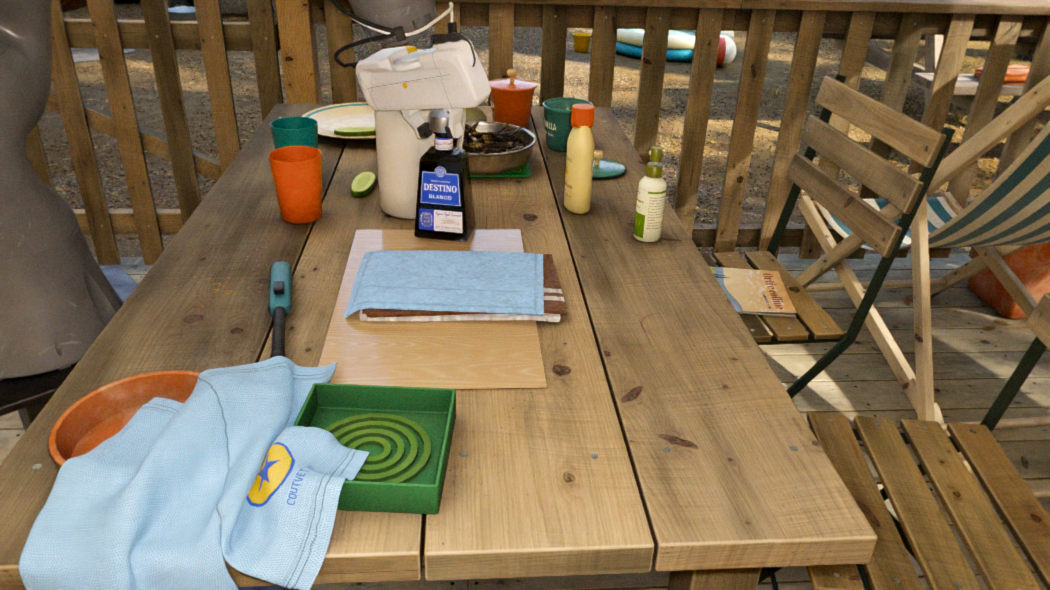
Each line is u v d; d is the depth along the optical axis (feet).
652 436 2.524
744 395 2.740
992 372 7.475
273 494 2.115
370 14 3.153
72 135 7.723
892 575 3.296
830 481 2.362
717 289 3.435
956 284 8.336
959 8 7.720
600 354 2.991
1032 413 6.911
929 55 12.764
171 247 3.629
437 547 2.084
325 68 17.575
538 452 2.437
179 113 7.702
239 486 2.122
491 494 2.267
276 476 2.141
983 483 3.850
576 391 2.729
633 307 3.268
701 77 7.919
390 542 2.095
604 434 2.525
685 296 3.368
